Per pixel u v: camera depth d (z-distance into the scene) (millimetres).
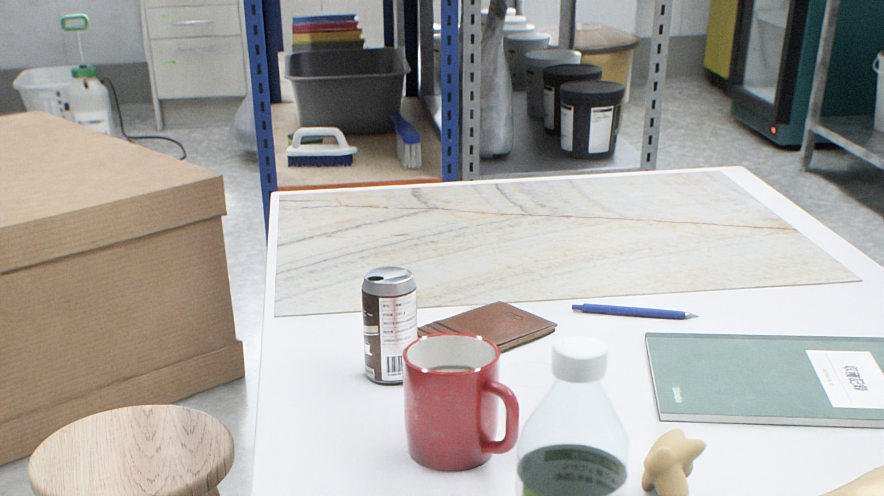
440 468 907
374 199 1602
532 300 1234
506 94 2487
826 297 1216
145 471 1492
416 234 1454
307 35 3520
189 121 5368
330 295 1269
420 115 2998
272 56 3136
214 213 2566
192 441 1561
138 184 2504
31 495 2339
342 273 1332
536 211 1524
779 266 1299
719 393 999
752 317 1174
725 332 1142
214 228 2592
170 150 4975
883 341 1086
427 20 3116
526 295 1247
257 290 3370
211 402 2701
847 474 884
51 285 2374
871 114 4513
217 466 1494
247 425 2587
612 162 2502
